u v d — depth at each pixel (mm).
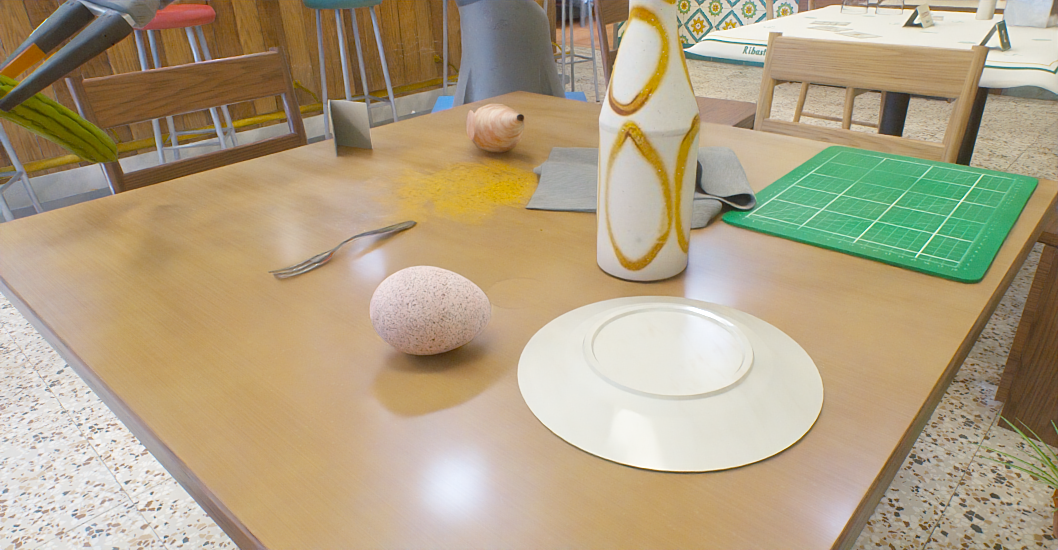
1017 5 1711
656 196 516
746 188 686
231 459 378
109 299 549
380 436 392
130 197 762
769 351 436
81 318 523
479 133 836
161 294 554
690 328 457
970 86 1149
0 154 2747
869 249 587
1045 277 1341
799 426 386
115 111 1136
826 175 759
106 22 600
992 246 586
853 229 626
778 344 451
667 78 489
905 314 497
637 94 492
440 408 414
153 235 664
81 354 477
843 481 352
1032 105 3972
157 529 1301
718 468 360
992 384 1636
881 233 616
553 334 471
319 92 3664
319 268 590
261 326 505
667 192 517
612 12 2139
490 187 760
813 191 715
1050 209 676
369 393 429
